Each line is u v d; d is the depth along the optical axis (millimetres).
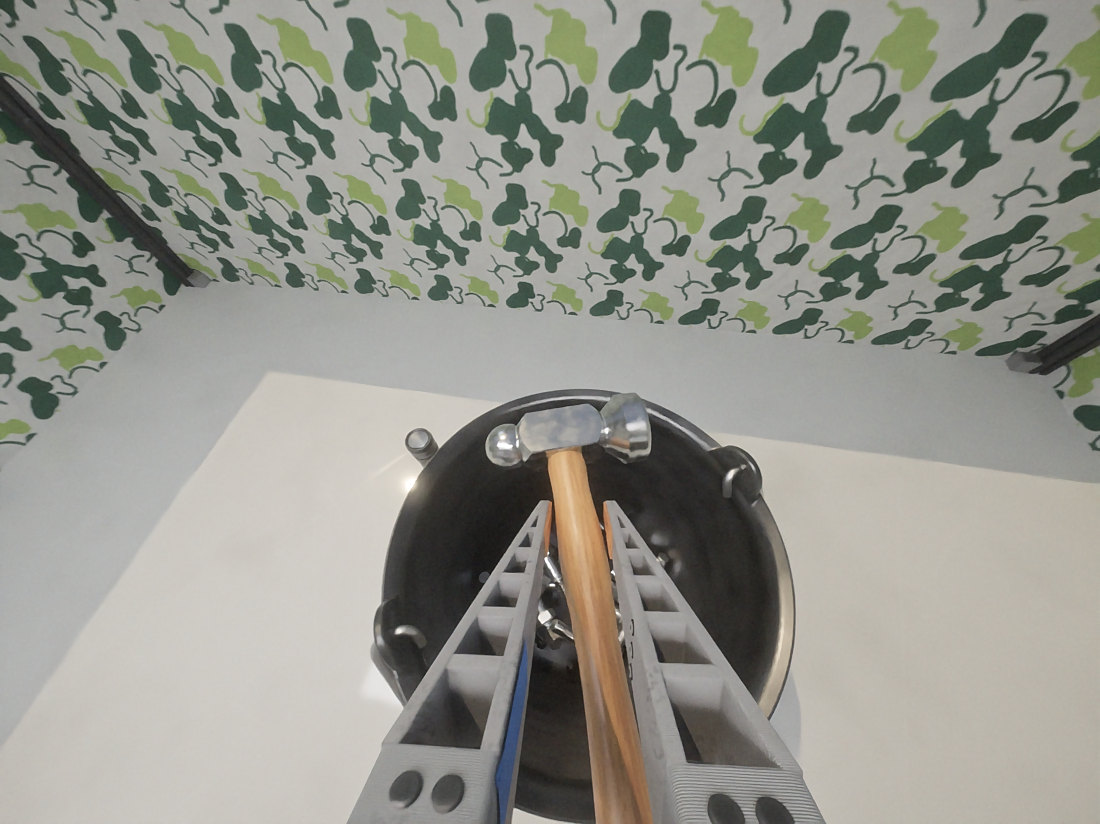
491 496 412
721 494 315
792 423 623
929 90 399
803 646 457
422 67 470
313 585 524
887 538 519
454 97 492
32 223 646
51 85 571
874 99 414
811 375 674
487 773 52
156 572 543
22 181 627
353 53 471
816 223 539
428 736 65
